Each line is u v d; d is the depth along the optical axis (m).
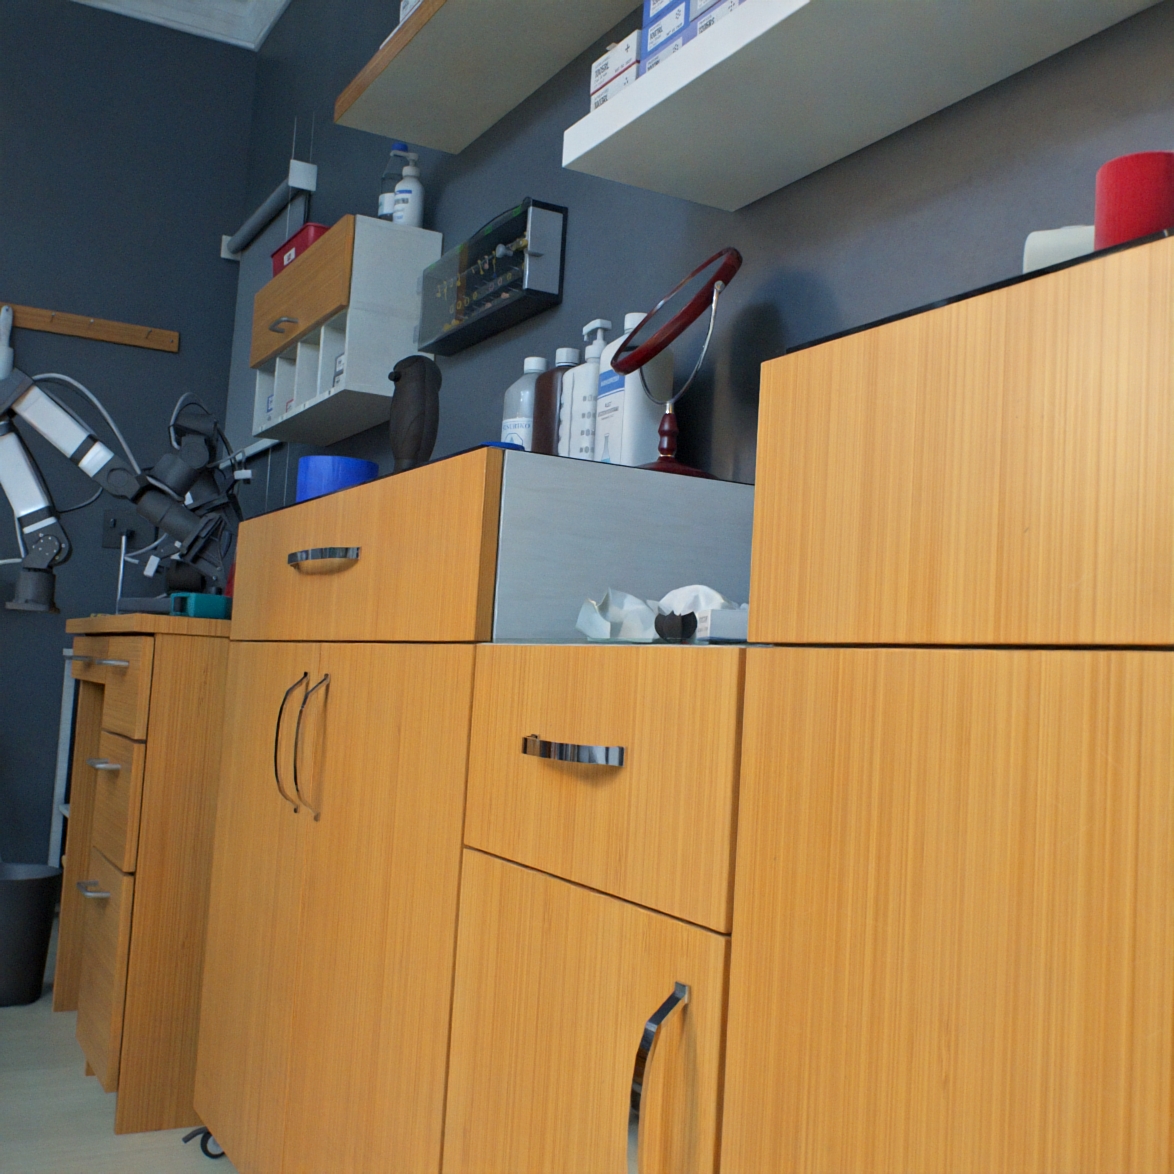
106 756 2.249
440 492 1.313
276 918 1.676
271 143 3.715
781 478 0.818
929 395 0.708
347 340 2.372
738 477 1.553
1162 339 0.581
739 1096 0.801
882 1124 0.691
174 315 3.833
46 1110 2.096
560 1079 0.996
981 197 1.242
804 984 0.757
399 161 2.729
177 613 2.098
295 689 1.631
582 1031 0.973
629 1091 0.910
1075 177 1.144
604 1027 0.946
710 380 1.624
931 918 0.673
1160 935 0.556
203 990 1.970
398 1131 1.265
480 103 2.218
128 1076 2.017
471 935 1.157
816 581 0.779
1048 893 0.610
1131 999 0.566
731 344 1.590
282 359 2.790
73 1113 2.090
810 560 0.785
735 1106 0.803
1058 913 0.604
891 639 0.718
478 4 1.891
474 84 2.148
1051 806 0.612
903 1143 0.677
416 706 1.320
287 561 1.669
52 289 3.677
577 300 1.960
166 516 2.336
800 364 0.811
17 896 2.686
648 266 1.783
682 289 1.500
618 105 1.394
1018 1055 0.617
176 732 2.069
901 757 0.703
